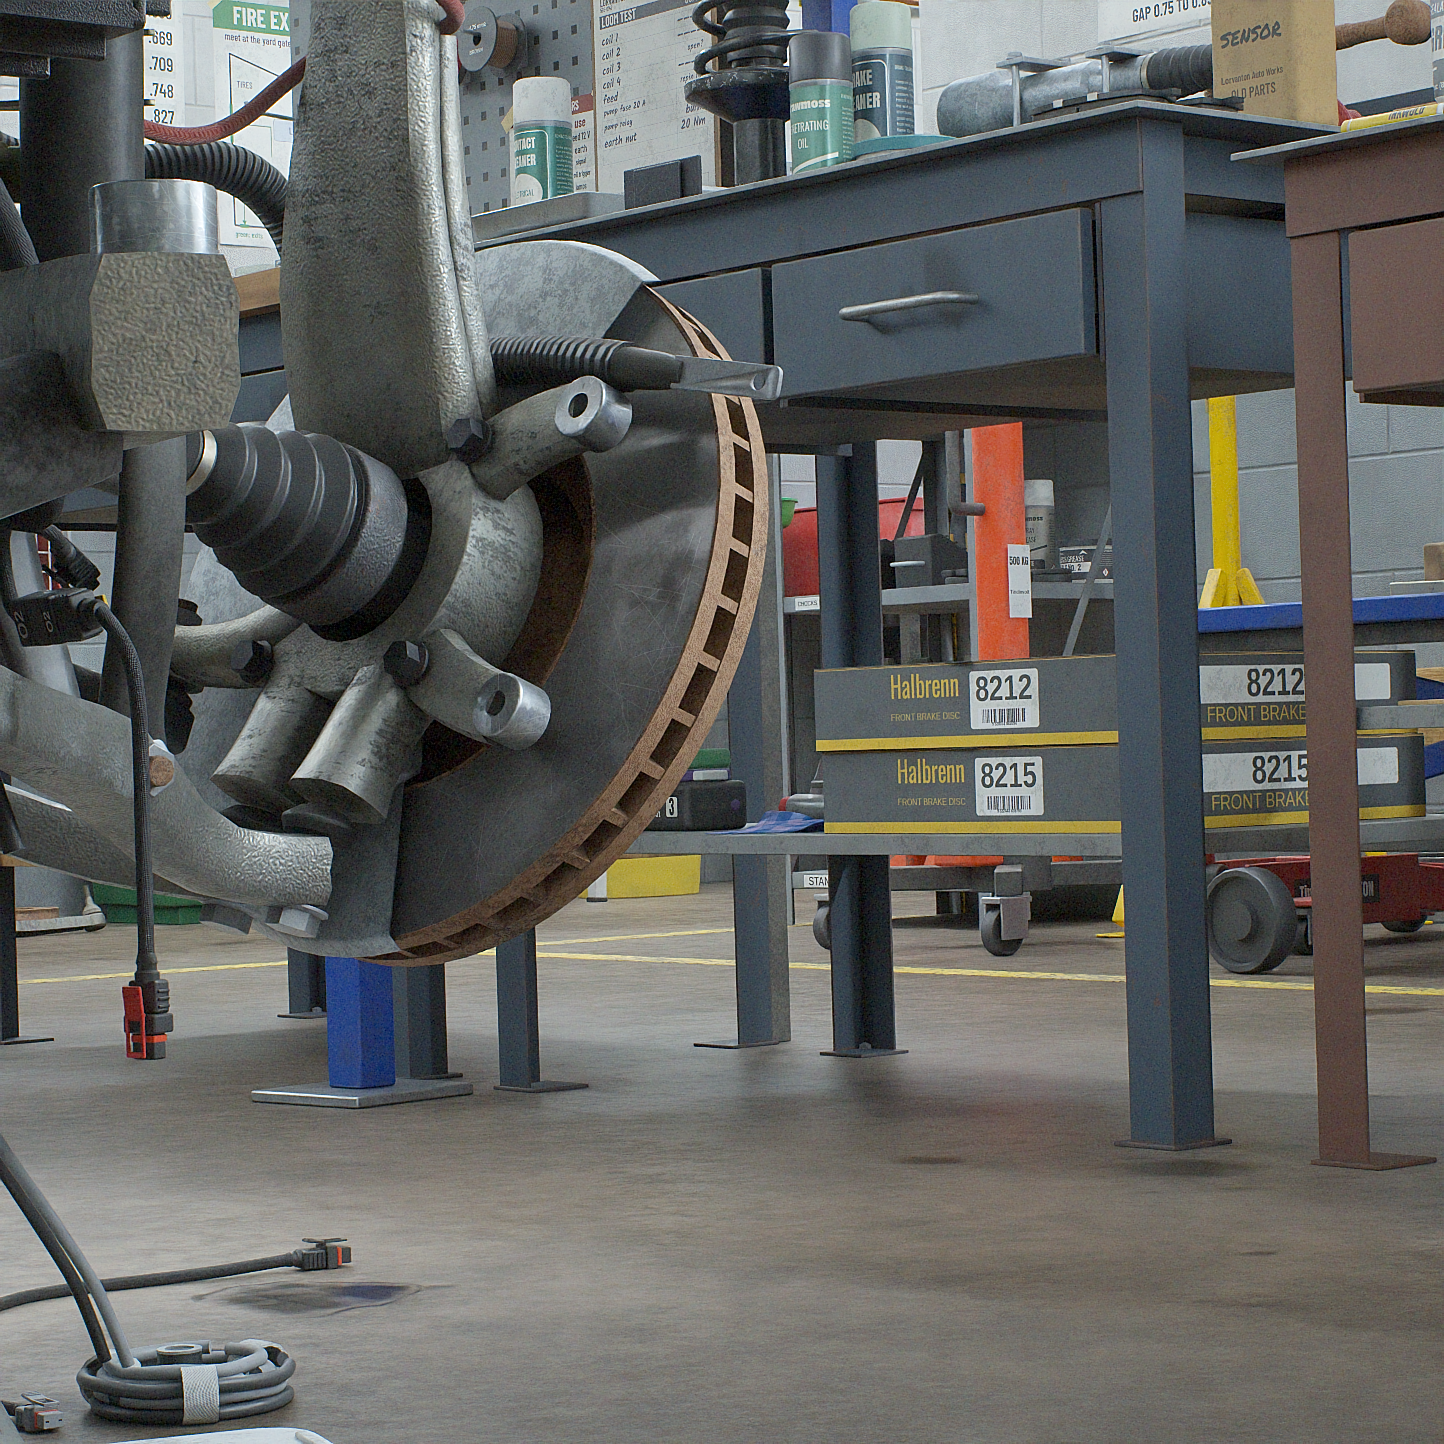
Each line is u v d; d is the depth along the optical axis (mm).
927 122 7125
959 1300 2215
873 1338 2084
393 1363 2050
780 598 6800
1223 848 3025
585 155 4357
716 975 5408
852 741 3318
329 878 1715
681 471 1737
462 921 1733
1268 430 6458
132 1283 2370
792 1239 2510
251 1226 2670
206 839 1663
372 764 1727
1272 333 3148
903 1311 2179
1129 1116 3244
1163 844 2971
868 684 3300
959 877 5945
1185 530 2995
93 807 1605
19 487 1208
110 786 1577
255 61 8262
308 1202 2803
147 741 1488
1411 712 2772
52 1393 1986
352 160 1774
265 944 6720
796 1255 2431
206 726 1891
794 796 3853
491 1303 2261
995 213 3101
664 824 3644
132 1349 1949
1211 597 6241
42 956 6541
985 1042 4076
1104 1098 3410
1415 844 4911
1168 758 2976
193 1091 3776
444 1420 1870
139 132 1598
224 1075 3956
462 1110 3487
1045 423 6766
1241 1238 2446
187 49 8148
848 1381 1947
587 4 4350
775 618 4175
